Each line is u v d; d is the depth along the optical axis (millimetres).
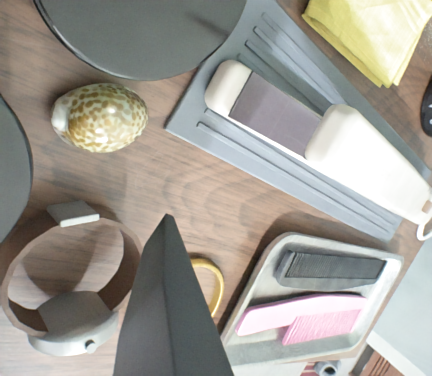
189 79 197
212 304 270
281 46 220
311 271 322
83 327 172
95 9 130
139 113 164
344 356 453
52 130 167
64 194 180
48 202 177
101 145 158
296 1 218
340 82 262
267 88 201
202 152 219
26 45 149
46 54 154
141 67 146
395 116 324
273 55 219
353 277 372
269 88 202
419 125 354
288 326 345
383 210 365
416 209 292
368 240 379
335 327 390
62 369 217
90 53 135
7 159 132
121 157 190
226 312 287
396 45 271
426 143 376
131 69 144
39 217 173
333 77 256
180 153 210
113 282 199
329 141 147
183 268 62
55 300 191
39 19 149
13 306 170
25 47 149
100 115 152
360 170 169
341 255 354
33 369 206
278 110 212
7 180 134
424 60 319
